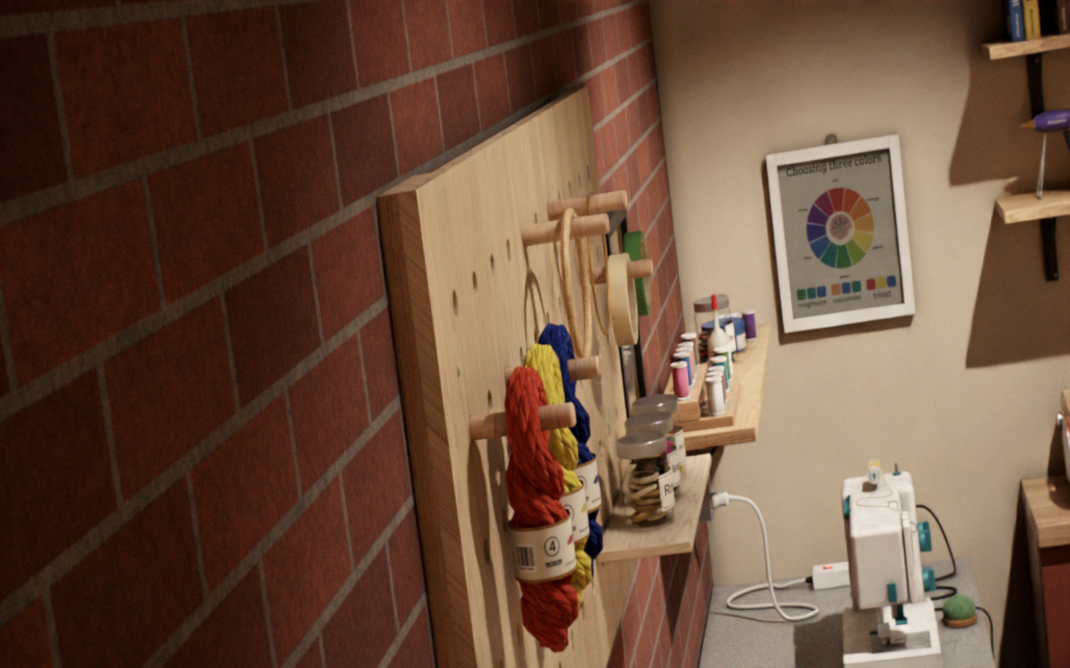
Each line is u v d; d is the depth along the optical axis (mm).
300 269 1391
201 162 1202
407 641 1591
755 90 4213
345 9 1594
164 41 1157
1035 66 4104
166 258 1124
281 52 1398
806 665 3758
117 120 1070
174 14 1179
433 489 1663
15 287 920
